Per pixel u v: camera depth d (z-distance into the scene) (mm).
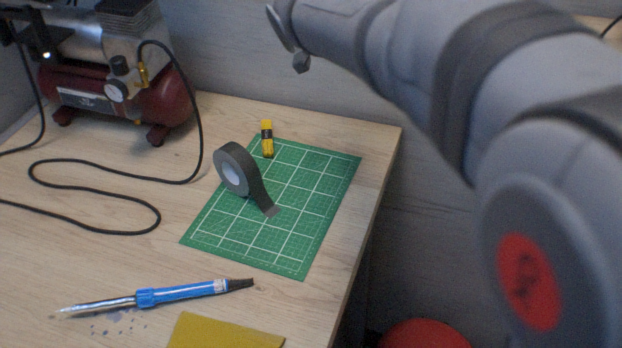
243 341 745
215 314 784
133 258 862
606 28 746
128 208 942
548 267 150
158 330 768
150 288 791
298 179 980
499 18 215
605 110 141
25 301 808
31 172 1007
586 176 137
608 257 132
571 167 141
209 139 1073
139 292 780
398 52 258
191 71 1175
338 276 827
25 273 846
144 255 866
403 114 1069
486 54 208
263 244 872
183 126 1105
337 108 1113
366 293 1422
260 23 1035
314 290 810
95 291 818
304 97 1122
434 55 236
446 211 1208
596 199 134
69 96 1056
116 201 955
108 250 875
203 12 1061
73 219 918
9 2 862
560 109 153
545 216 148
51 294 816
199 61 1149
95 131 1100
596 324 137
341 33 346
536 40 203
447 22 232
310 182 973
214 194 957
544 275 152
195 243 877
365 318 1614
